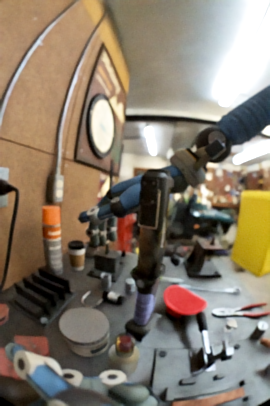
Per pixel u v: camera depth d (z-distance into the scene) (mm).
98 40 596
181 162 265
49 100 434
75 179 732
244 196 2134
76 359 135
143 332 205
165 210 221
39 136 437
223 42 694
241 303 286
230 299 319
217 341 177
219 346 156
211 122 2336
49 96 426
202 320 210
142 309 215
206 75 1304
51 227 410
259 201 1762
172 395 57
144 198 202
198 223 2744
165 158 6065
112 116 1075
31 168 427
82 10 299
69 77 500
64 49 382
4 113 262
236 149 3787
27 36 178
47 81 385
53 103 462
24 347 55
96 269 491
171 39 854
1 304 183
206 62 1076
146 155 6194
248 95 1384
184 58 1105
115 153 1317
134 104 2325
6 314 171
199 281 449
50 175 522
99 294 365
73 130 648
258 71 860
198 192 5306
